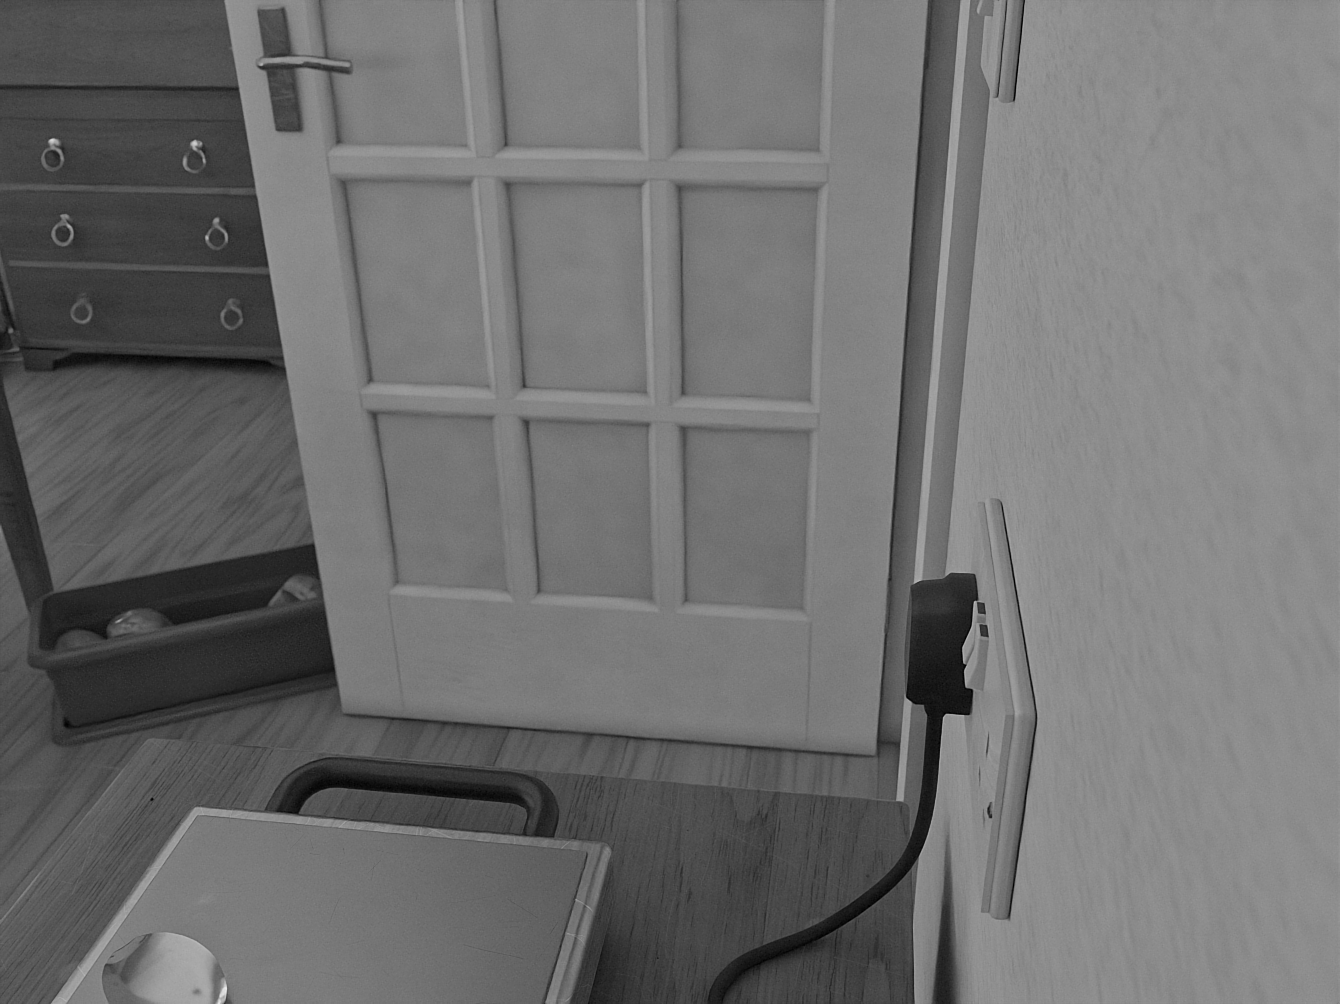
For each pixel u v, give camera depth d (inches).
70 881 25.60
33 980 23.39
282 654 83.72
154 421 124.53
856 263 63.76
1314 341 6.73
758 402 68.23
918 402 68.36
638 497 72.41
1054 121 16.80
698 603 74.80
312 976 20.73
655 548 73.14
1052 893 13.82
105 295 131.78
